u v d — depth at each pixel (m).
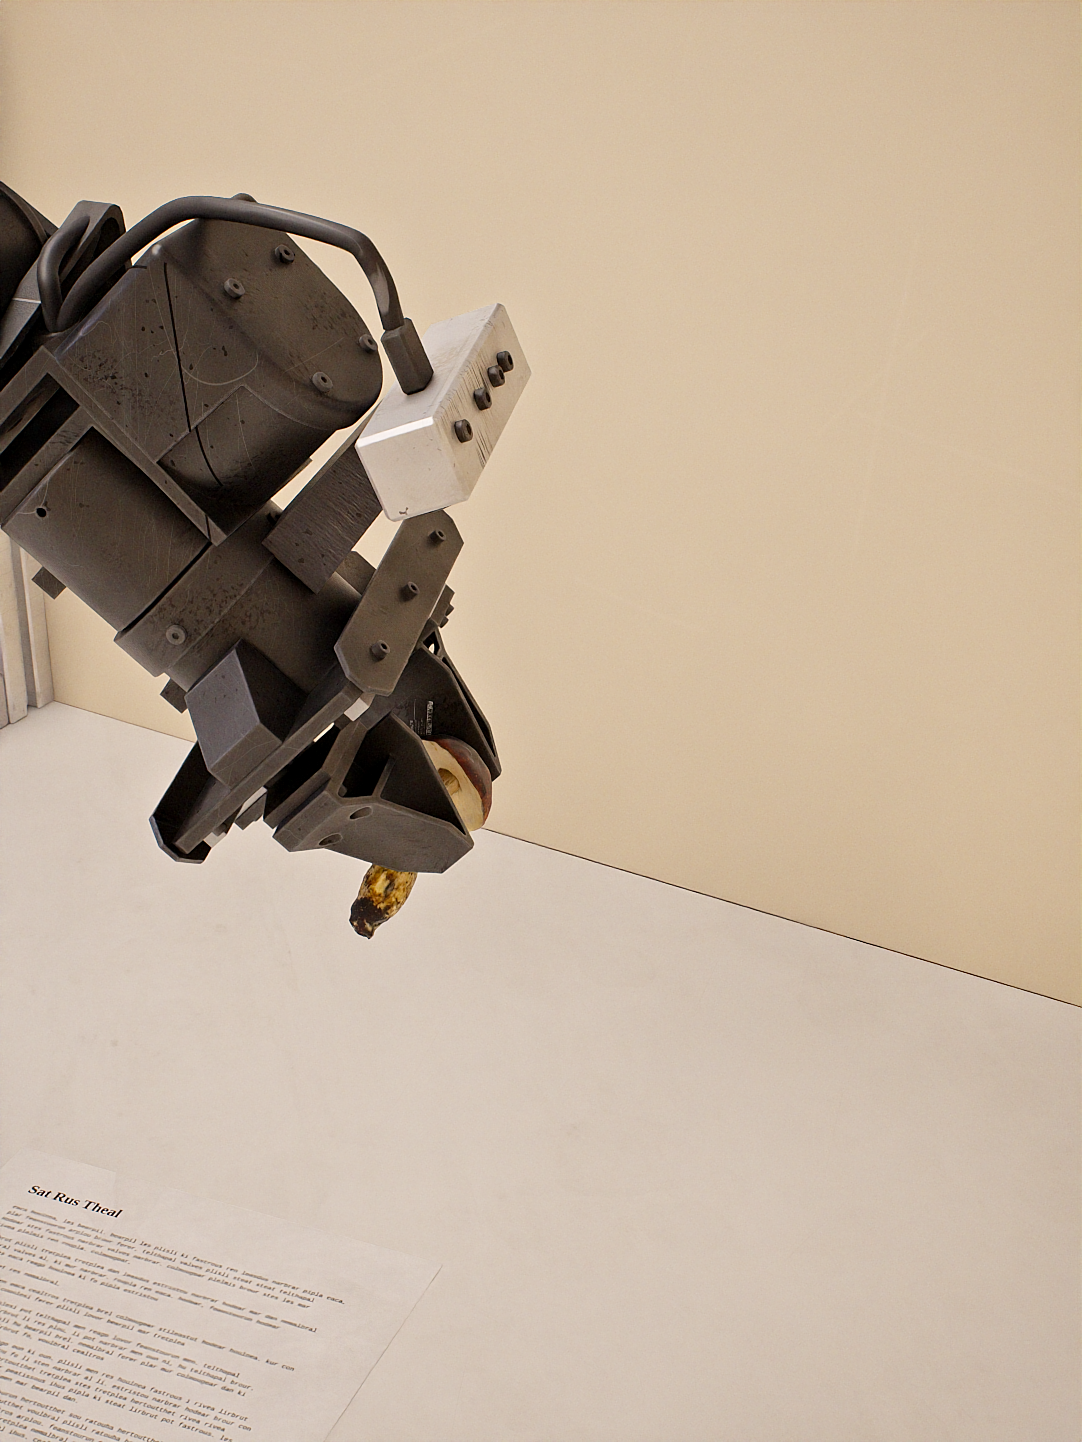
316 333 0.649
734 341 1.116
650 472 1.170
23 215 0.691
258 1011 1.162
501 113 1.131
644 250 1.121
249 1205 1.030
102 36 1.236
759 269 1.093
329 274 1.222
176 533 0.670
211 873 1.280
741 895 1.248
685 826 1.249
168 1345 0.952
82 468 0.662
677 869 1.264
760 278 1.095
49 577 0.698
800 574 1.149
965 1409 0.921
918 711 1.146
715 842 1.243
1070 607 1.082
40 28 1.255
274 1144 1.068
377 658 0.656
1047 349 1.037
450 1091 1.104
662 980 1.187
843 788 1.187
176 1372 0.938
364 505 0.664
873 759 1.171
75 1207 1.029
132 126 1.250
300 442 0.648
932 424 1.080
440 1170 1.052
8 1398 0.925
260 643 0.678
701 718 1.215
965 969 1.194
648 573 1.195
